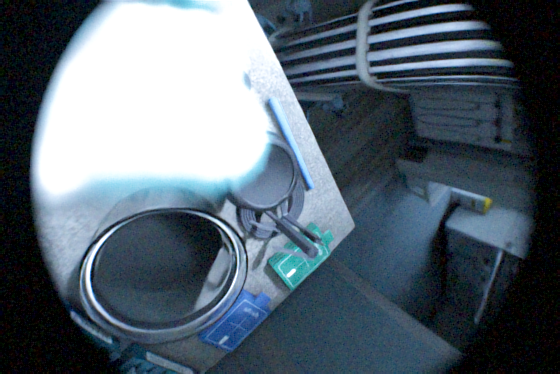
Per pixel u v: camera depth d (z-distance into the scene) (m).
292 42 0.750
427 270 3.314
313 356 1.152
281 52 0.796
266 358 1.238
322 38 0.667
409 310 3.451
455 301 3.943
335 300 1.347
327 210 0.368
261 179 0.166
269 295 0.352
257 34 0.235
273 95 0.265
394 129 1.859
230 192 0.157
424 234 2.813
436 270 3.589
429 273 3.419
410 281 3.041
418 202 2.457
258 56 0.243
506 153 1.334
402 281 2.872
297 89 0.866
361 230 2.000
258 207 0.168
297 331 1.303
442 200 2.842
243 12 0.221
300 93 0.956
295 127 0.293
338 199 0.375
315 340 1.216
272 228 0.240
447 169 1.597
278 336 1.329
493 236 2.426
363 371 0.989
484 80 0.393
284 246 0.336
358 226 1.958
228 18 0.215
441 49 0.416
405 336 1.023
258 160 0.161
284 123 0.270
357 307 1.253
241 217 0.277
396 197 2.165
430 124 1.683
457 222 2.815
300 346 1.225
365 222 1.998
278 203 0.184
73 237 0.192
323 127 1.457
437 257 3.404
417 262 2.966
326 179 0.348
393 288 2.777
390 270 2.561
